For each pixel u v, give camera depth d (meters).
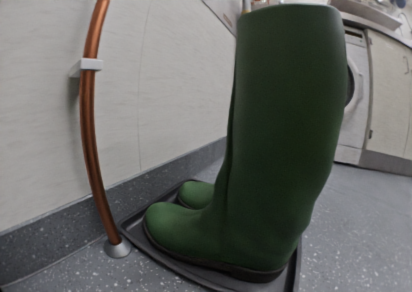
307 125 0.109
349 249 0.184
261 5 0.651
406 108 0.371
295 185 0.124
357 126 0.606
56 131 0.149
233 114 0.162
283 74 0.108
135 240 0.217
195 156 0.519
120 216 0.266
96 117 0.211
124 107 0.259
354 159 0.640
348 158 0.659
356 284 0.096
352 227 0.243
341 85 0.095
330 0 0.651
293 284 0.140
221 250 0.181
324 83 0.097
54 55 0.117
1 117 0.061
